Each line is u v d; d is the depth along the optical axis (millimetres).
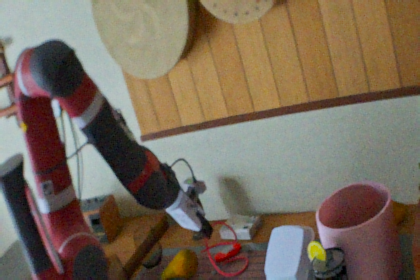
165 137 2114
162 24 1831
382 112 1767
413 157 1790
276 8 1733
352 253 1484
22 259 2400
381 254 1493
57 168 1482
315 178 1969
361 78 1726
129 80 2076
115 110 1435
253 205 2124
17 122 2427
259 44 1810
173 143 2147
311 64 1771
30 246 1315
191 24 1818
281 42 1778
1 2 2183
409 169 1814
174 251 2137
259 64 1842
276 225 2038
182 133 2075
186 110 2034
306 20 1713
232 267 1920
